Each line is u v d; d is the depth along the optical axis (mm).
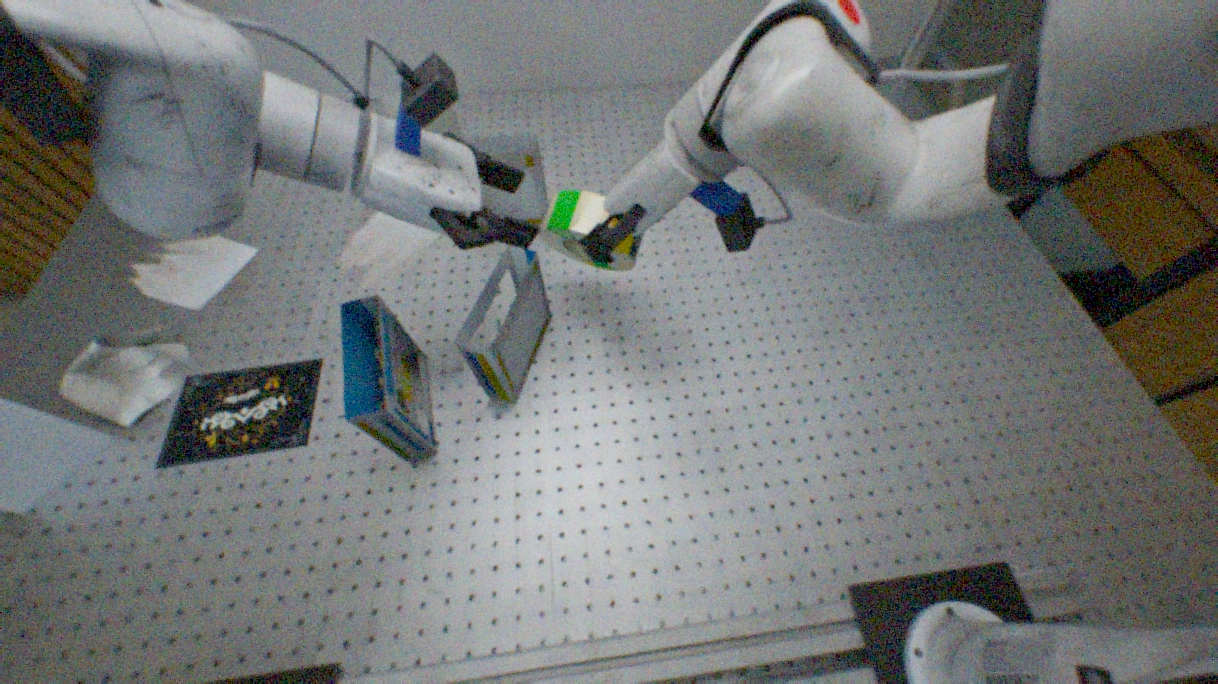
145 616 486
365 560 518
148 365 599
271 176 828
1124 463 595
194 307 678
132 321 669
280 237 756
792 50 252
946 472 584
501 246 757
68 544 519
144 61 233
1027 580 487
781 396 632
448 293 707
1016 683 337
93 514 536
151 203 282
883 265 755
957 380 651
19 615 484
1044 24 163
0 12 193
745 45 293
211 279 705
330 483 560
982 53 1613
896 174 284
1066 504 567
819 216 809
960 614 456
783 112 247
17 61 206
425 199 411
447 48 886
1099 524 556
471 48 892
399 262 734
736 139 270
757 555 530
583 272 733
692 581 515
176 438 583
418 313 687
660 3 866
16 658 466
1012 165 209
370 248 744
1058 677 308
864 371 655
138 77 242
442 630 486
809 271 745
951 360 667
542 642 493
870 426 613
